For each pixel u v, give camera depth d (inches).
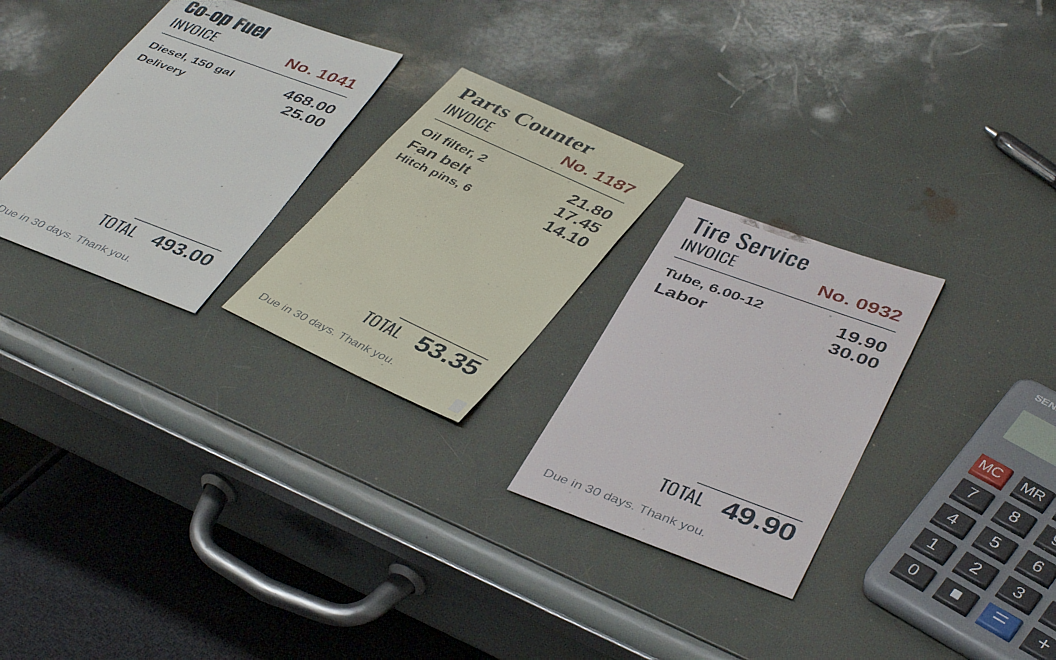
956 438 42.56
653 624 39.76
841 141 48.03
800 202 46.77
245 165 47.26
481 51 49.84
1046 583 39.51
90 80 49.04
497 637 43.45
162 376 43.36
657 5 50.97
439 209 46.44
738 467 42.00
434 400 42.86
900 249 45.89
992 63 49.77
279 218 46.27
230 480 44.73
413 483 41.68
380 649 52.90
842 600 40.03
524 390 43.23
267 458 42.28
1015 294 45.08
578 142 47.87
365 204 46.53
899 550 40.12
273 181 46.95
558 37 50.19
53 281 45.00
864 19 50.73
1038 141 48.10
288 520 44.55
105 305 44.59
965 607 39.22
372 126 48.16
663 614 39.78
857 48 50.06
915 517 40.57
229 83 48.93
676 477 41.81
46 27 50.20
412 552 41.38
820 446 42.36
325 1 50.92
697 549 40.66
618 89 49.05
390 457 42.09
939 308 44.80
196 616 53.36
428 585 43.50
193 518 44.34
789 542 40.82
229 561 43.59
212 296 44.78
